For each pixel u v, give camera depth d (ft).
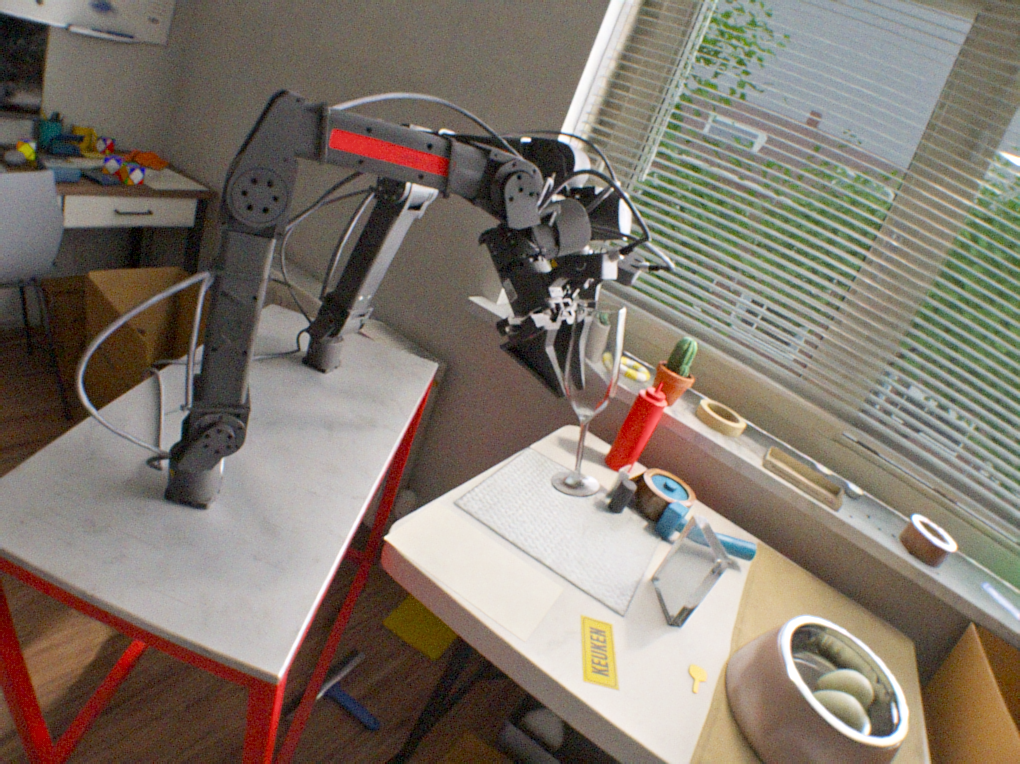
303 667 3.841
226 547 1.806
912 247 2.982
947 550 2.701
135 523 1.725
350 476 2.406
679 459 3.617
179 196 5.216
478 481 2.727
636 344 4.189
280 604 1.693
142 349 4.086
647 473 3.044
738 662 2.050
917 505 3.258
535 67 3.605
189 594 1.583
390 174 1.599
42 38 4.325
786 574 2.918
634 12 3.487
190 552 1.724
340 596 4.569
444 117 4.088
